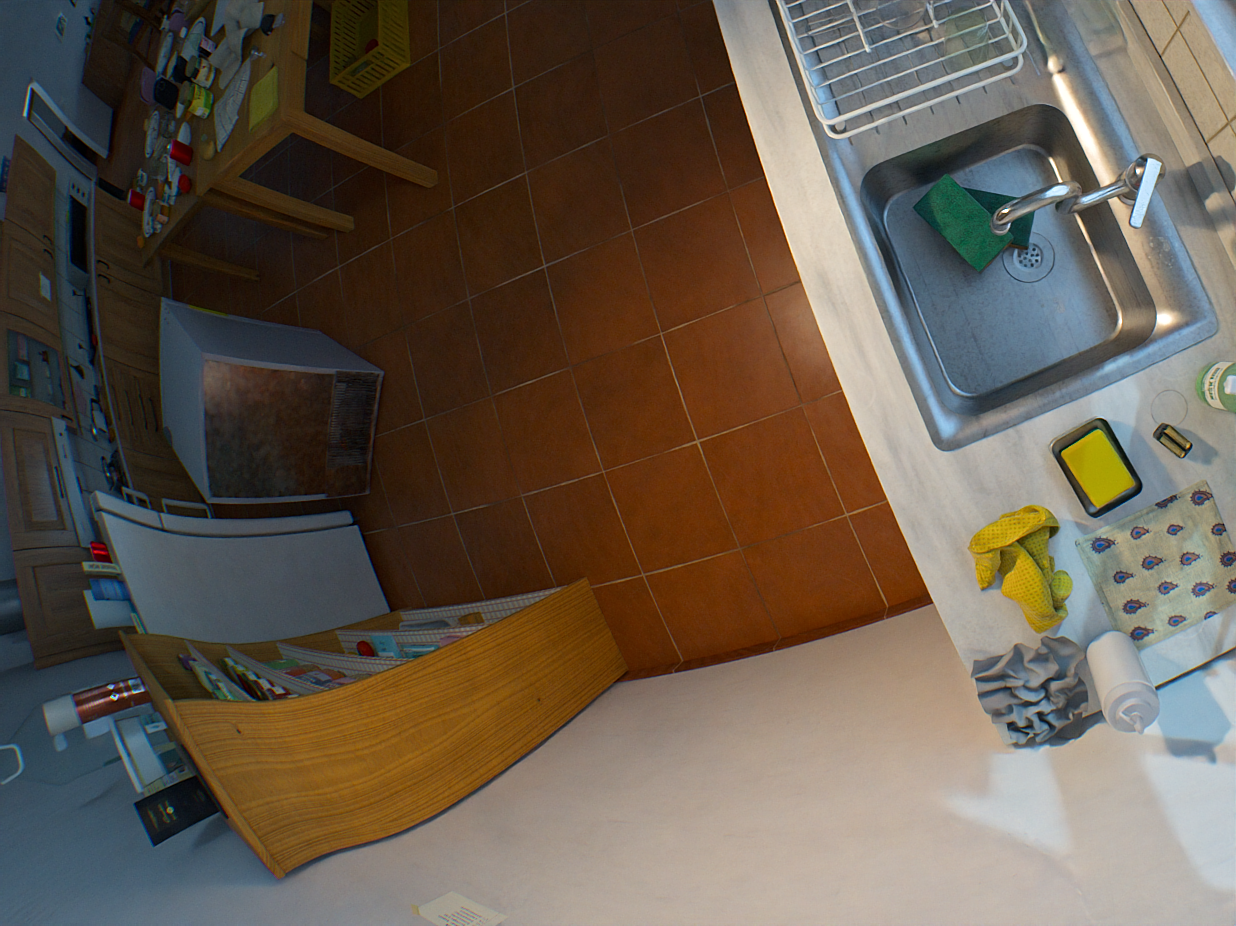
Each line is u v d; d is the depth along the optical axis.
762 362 1.767
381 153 1.619
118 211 1.252
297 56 1.299
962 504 0.858
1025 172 1.167
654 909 0.398
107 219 1.110
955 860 0.520
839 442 1.711
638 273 1.828
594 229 1.862
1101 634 0.792
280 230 1.832
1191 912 0.318
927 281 1.115
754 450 1.699
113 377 0.829
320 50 2.048
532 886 0.364
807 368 1.764
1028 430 0.886
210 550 0.689
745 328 1.791
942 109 1.010
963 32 1.022
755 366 1.763
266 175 1.894
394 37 1.949
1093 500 0.828
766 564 1.611
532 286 1.810
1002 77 1.001
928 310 1.101
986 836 0.561
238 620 0.625
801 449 1.703
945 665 1.136
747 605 1.575
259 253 1.801
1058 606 0.796
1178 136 0.973
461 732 0.775
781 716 1.067
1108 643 0.759
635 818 0.677
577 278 1.820
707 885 0.485
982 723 0.866
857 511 1.659
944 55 1.034
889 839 0.592
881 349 0.916
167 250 1.192
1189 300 0.933
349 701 0.533
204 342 0.949
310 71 2.022
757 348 1.777
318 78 2.012
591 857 0.520
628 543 1.611
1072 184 0.753
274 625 0.810
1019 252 1.127
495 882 0.322
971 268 1.121
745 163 1.921
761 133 1.001
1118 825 0.514
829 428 1.721
